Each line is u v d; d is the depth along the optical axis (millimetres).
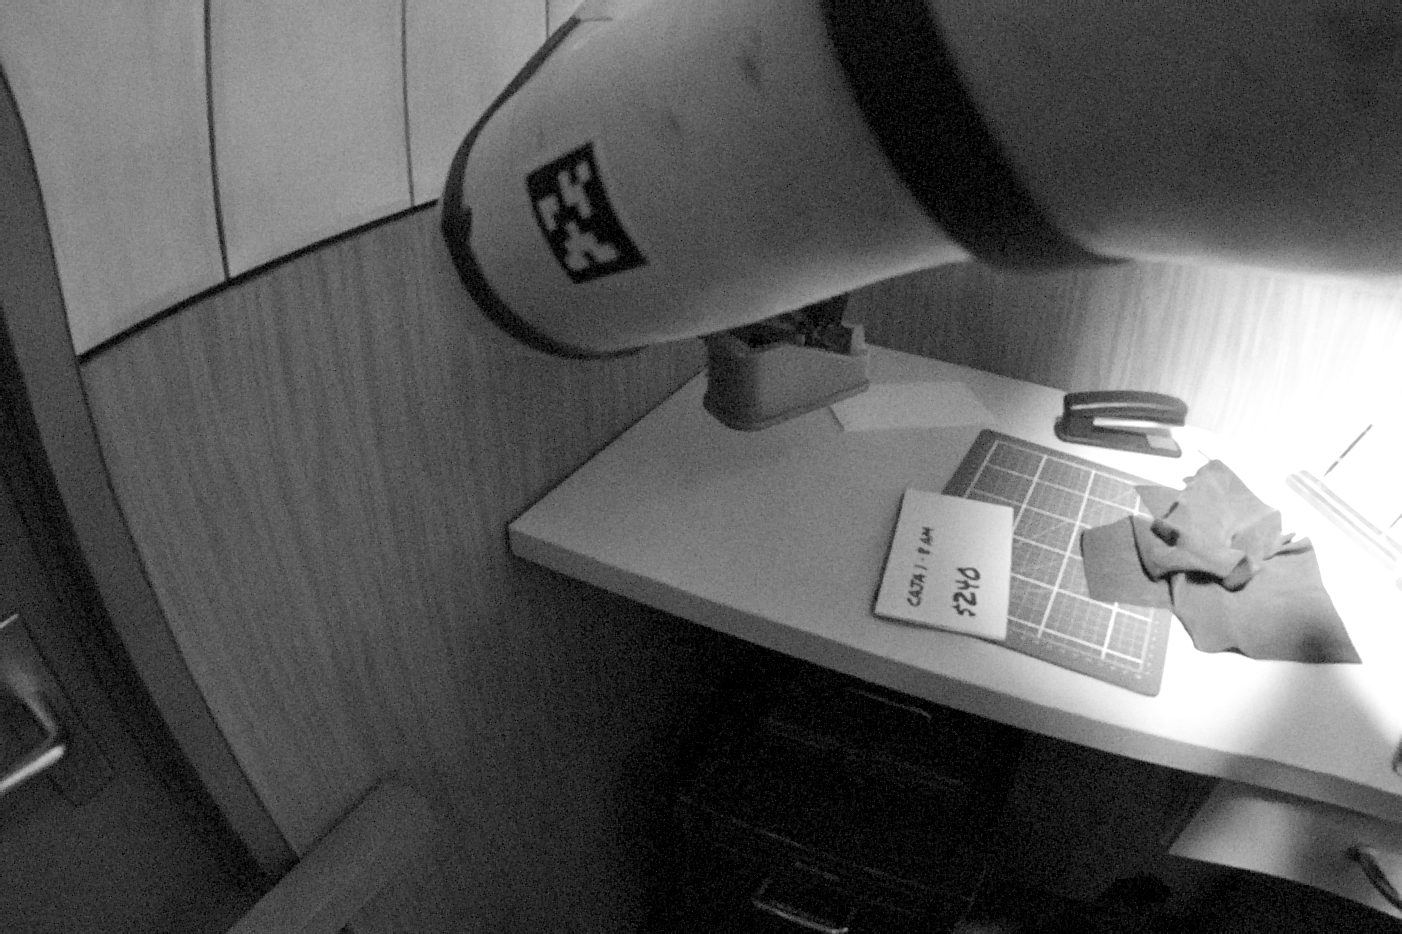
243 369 384
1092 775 1092
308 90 363
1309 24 62
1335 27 60
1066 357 854
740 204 171
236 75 317
